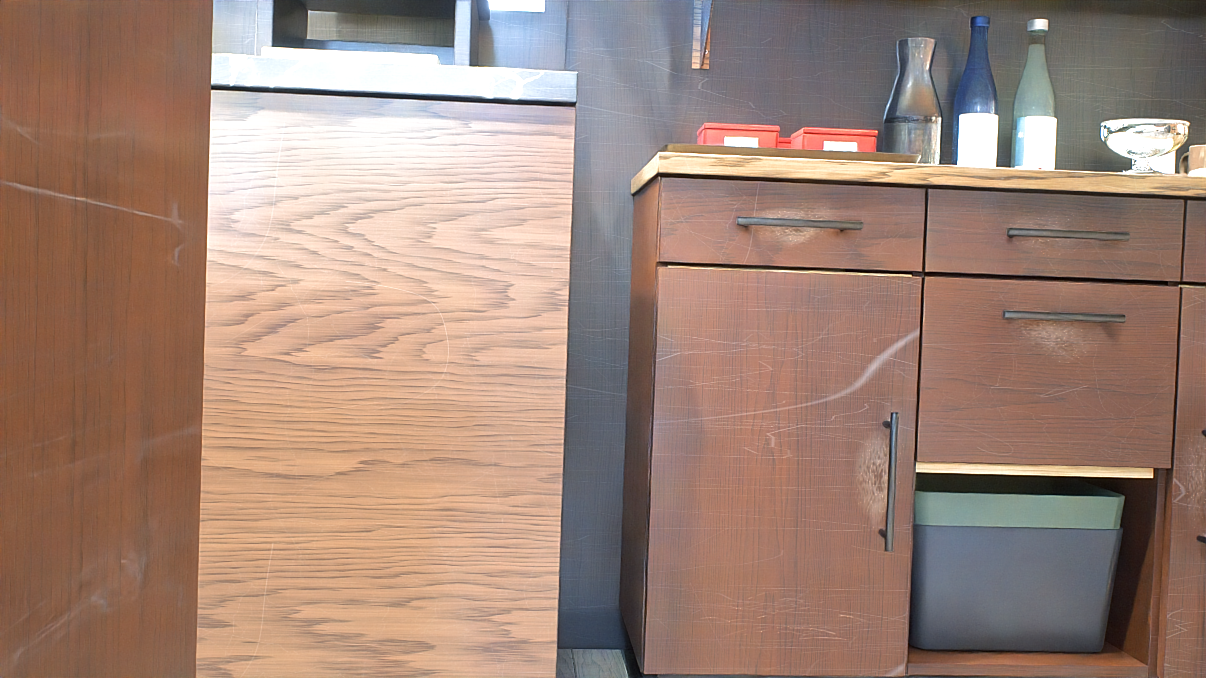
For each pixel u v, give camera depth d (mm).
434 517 1523
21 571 316
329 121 1497
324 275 1502
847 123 2096
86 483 362
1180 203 1737
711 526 1700
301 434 1507
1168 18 2133
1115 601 1883
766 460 1703
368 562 1518
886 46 2096
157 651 442
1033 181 1707
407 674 1527
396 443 1516
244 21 1991
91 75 355
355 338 1508
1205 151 2008
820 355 1704
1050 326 1729
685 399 1692
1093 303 1732
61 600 345
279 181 1494
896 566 1723
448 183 1510
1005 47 2113
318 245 1501
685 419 1693
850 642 1721
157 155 422
